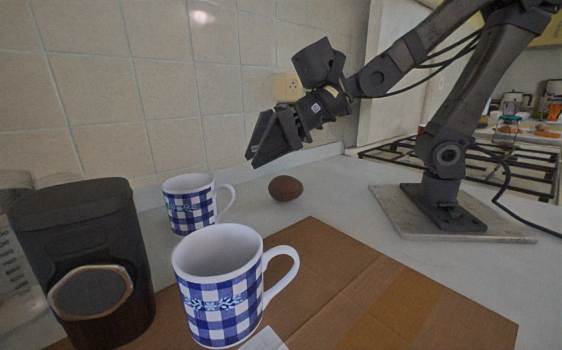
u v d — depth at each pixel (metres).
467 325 0.241
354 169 0.719
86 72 0.381
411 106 1.060
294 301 0.269
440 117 0.414
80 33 0.366
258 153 0.378
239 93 0.569
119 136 0.432
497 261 0.336
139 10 0.406
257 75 0.589
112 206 0.182
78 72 0.375
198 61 0.490
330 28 0.714
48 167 0.380
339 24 0.735
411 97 1.037
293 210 0.480
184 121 0.501
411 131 1.132
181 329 0.239
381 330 0.237
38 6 0.332
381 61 0.380
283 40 0.614
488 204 0.500
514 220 0.440
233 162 0.607
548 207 0.486
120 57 0.406
